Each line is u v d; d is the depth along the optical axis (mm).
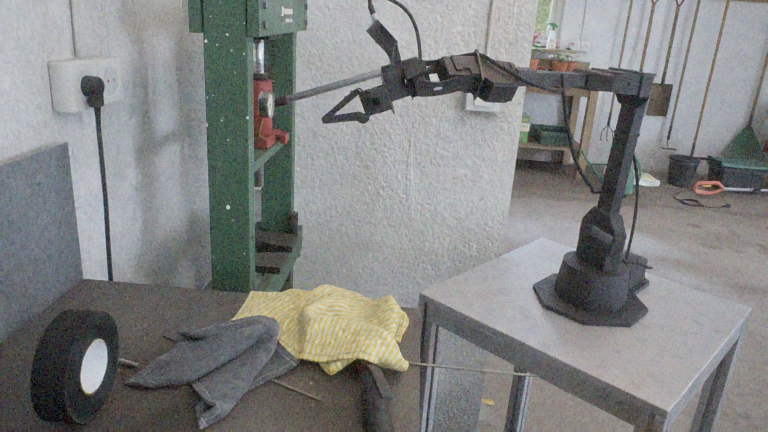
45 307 971
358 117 897
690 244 3781
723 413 2115
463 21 1457
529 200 4468
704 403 1232
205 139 1597
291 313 962
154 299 1024
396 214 1634
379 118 1549
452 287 1169
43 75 959
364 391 775
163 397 776
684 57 5364
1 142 874
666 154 5664
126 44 1222
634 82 962
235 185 1110
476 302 1114
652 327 1066
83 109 1014
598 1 5254
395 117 1546
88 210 1129
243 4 1002
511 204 4341
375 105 891
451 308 1090
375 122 1554
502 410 2052
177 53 1483
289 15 1224
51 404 657
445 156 1572
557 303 1113
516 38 1463
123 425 720
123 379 806
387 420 717
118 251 1262
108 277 1124
